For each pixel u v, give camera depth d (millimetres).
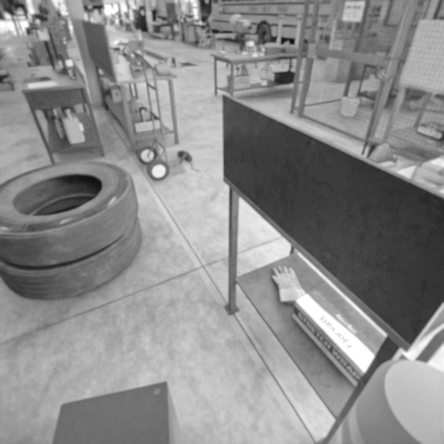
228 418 1356
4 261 1820
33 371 1533
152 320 1782
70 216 1728
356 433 545
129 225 2025
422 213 528
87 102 3310
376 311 696
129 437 657
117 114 4513
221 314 1816
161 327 1743
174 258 2222
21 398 1427
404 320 631
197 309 1846
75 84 3160
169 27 17586
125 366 1553
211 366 1553
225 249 2305
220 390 1455
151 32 19377
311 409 1386
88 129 4014
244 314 1816
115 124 4790
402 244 582
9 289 1980
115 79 3273
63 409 703
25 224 1665
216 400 1418
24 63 10140
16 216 1751
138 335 1700
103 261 1901
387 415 457
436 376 492
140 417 689
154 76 2687
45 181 2379
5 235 1621
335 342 1195
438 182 2586
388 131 3770
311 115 5179
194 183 3173
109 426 674
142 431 666
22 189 2044
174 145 4053
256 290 1572
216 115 5185
